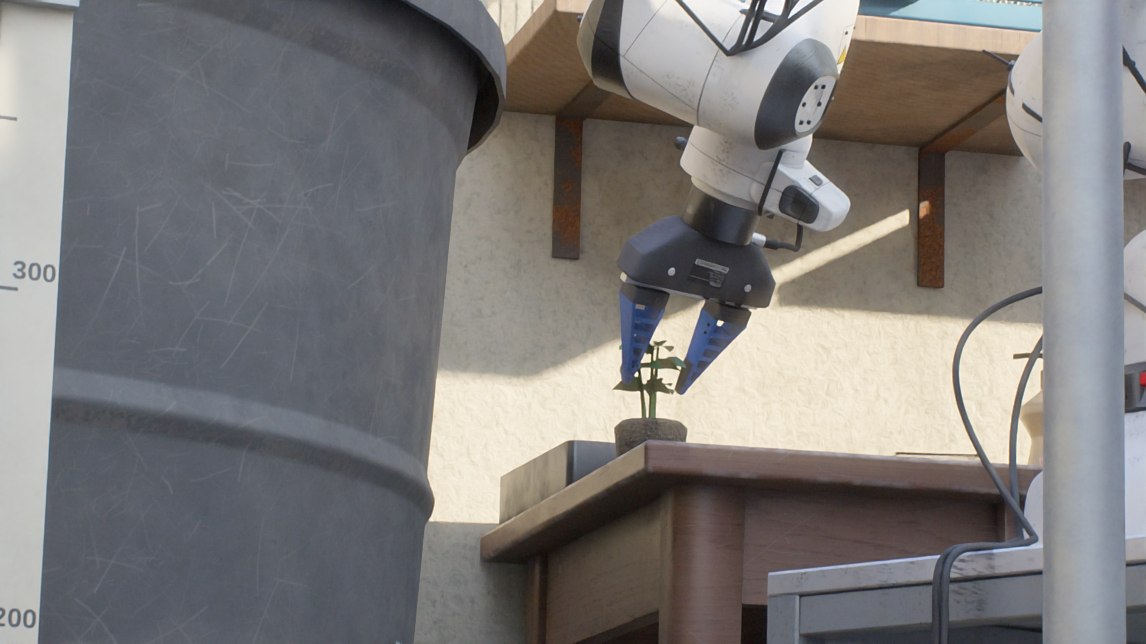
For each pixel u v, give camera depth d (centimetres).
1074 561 171.6
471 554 293.4
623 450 262.4
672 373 300.8
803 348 304.2
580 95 293.6
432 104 220.0
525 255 299.5
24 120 186.9
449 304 297.0
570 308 299.6
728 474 242.0
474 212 299.1
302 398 204.5
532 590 287.6
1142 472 213.2
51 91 187.8
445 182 225.5
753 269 261.7
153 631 194.1
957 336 307.9
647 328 261.5
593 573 269.9
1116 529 172.3
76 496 191.5
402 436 217.0
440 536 293.0
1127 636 239.9
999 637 233.6
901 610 213.7
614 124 303.8
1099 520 171.9
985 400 307.4
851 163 308.6
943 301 308.2
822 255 306.2
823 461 243.8
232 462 199.1
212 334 198.6
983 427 306.9
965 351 307.9
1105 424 173.1
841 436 303.5
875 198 308.5
